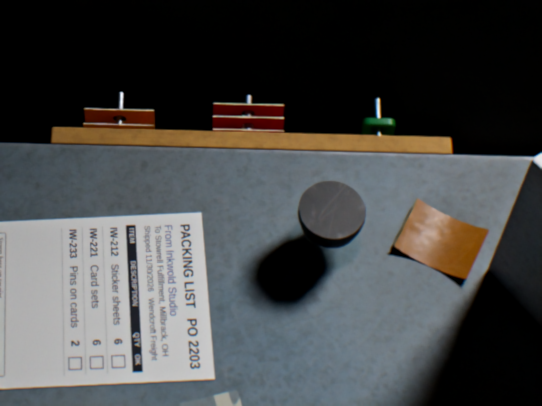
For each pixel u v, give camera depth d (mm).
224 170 1155
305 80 2280
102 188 1150
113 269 1107
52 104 2274
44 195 1148
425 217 1120
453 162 1150
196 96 2271
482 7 2349
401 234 1109
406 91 2260
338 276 1097
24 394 1053
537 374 1045
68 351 1070
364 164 1153
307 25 2342
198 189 1146
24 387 1055
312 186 1090
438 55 2297
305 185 1144
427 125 2223
